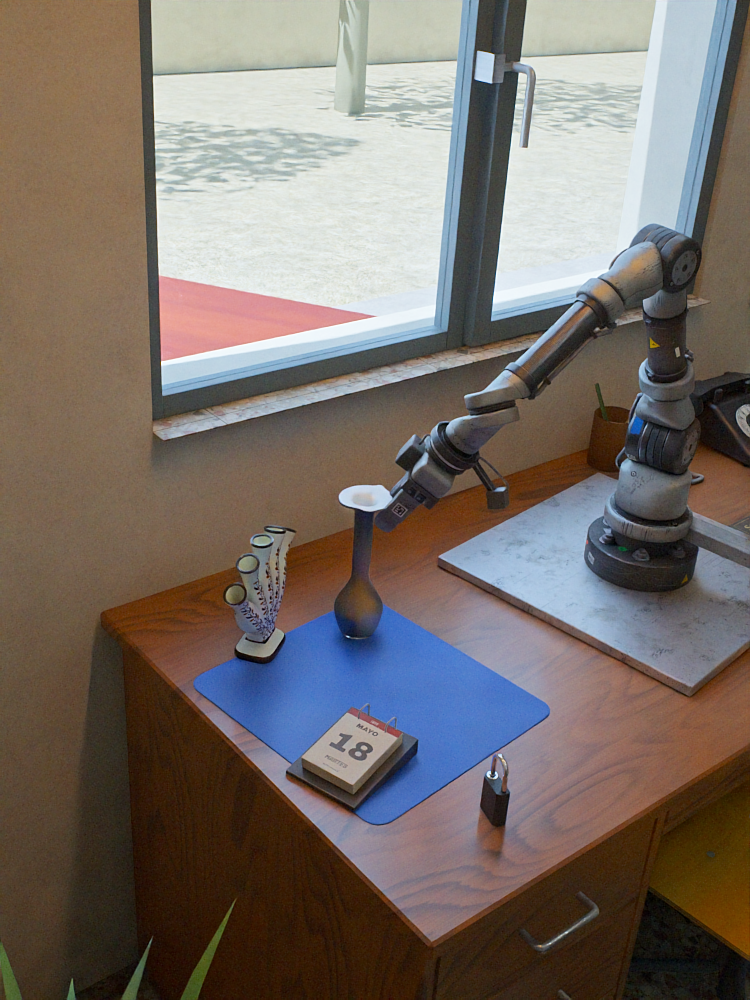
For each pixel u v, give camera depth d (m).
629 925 1.531
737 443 2.193
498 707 1.510
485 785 1.324
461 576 1.783
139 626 1.621
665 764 1.434
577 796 1.374
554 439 2.175
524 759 1.426
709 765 1.438
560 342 1.437
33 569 1.562
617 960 1.554
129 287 1.479
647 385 1.629
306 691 1.515
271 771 1.379
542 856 1.285
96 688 1.718
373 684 1.537
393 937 1.265
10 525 1.512
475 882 1.246
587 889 1.404
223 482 1.709
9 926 1.804
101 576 1.639
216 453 1.679
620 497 1.750
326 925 1.385
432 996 1.274
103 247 1.433
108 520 1.607
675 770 1.426
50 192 1.362
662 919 2.188
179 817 1.663
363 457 1.873
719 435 2.220
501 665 1.594
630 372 2.241
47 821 1.764
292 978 1.500
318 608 1.689
